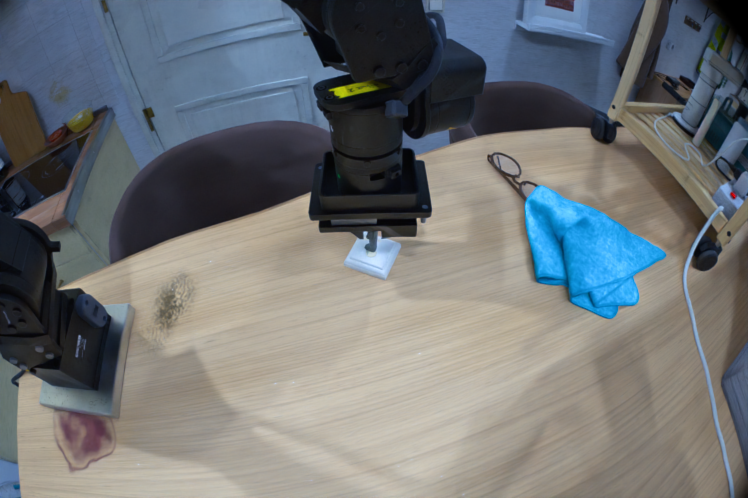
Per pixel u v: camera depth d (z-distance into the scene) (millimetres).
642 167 513
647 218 439
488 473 275
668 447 252
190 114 1195
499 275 390
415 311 370
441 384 327
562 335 345
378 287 388
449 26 1172
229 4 865
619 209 448
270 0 889
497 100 743
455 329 357
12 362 222
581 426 288
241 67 1088
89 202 864
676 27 1132
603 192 468
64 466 266
